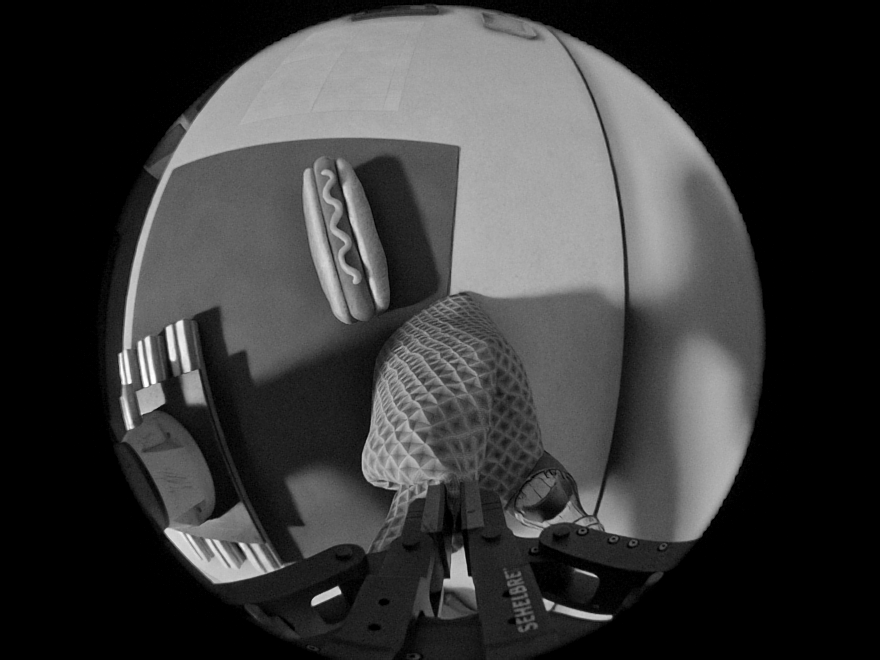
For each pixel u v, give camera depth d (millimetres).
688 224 217
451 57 306
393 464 135
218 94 271
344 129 292
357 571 67
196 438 234
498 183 305
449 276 298
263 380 278
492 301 302
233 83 274
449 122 302
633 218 317
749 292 131
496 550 68
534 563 65
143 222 1064
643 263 304
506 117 309
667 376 256
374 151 292
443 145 298
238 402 275
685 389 226
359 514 283
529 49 321
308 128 288
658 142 229
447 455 125
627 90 240
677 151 197
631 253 328
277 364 280
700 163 161
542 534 70
